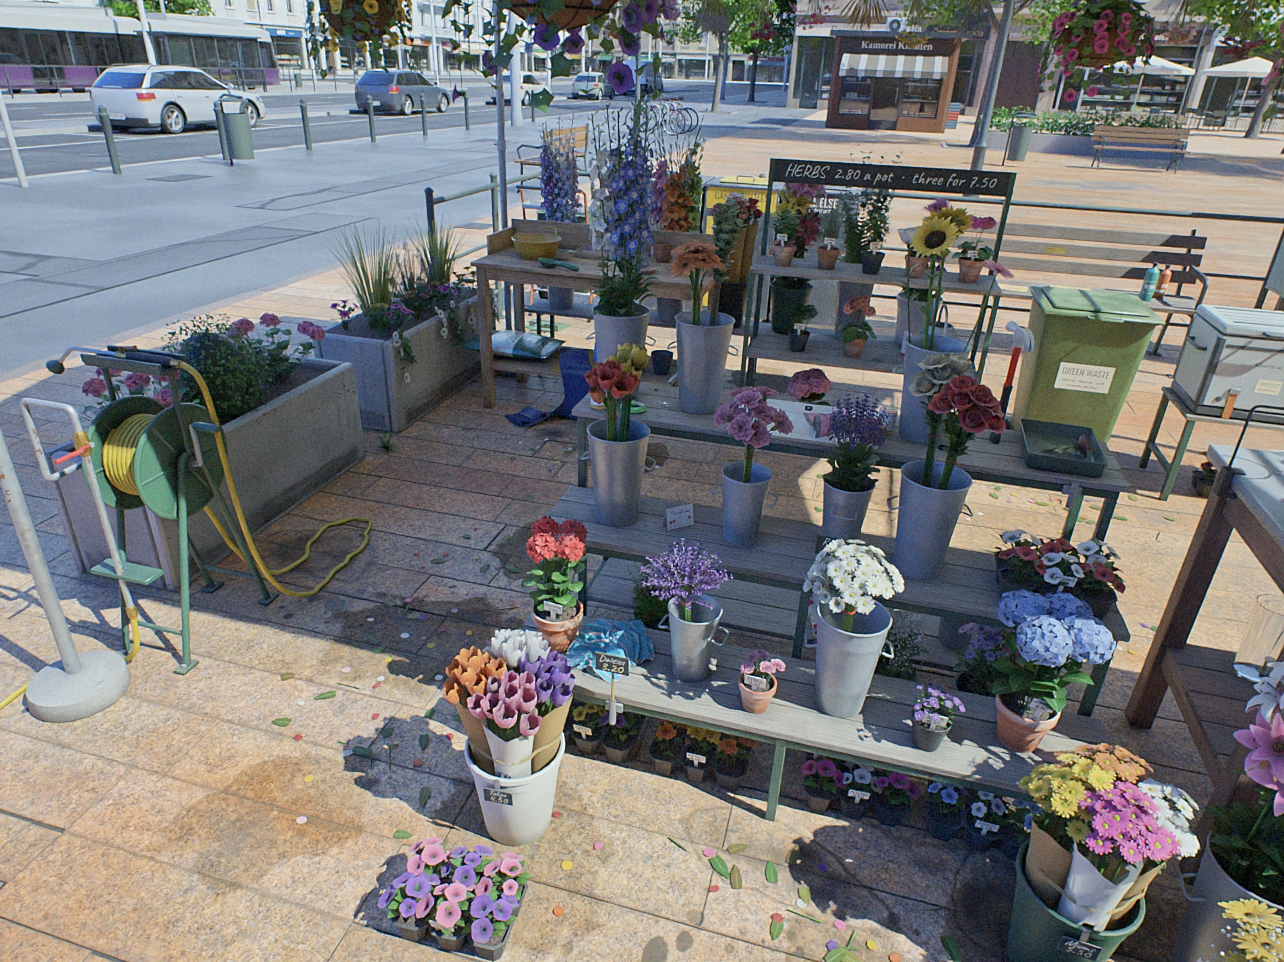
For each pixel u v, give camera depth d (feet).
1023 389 13.019
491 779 6.122
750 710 6.612
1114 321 11.423
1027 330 7.026
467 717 6.127
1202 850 6.294
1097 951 5.193
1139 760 5.354
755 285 19.599
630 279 7.901
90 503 9.261
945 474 6.482
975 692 7.491
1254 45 11.207
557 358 15.025
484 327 14.228
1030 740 6.234
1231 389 11.560
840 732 6.470
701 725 6.661
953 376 6.575
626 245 7.601
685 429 7.736
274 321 11.243
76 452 7.056
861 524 7.178
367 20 10.048
